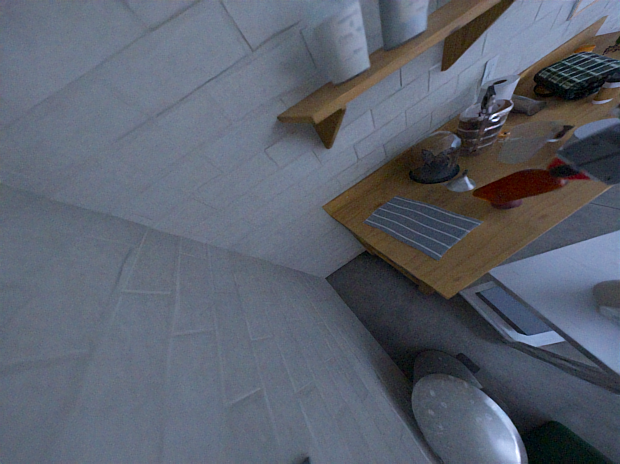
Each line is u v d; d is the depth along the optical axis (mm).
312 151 625
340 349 716
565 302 447
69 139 346
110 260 364
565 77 723
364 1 412
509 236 517
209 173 511
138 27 298
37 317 233
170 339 324
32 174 356
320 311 893
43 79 290
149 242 479
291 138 553
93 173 395
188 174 487
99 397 215
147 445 210
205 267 556
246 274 699
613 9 874
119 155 395
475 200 630
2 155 322
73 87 310
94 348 248
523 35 714
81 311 268
